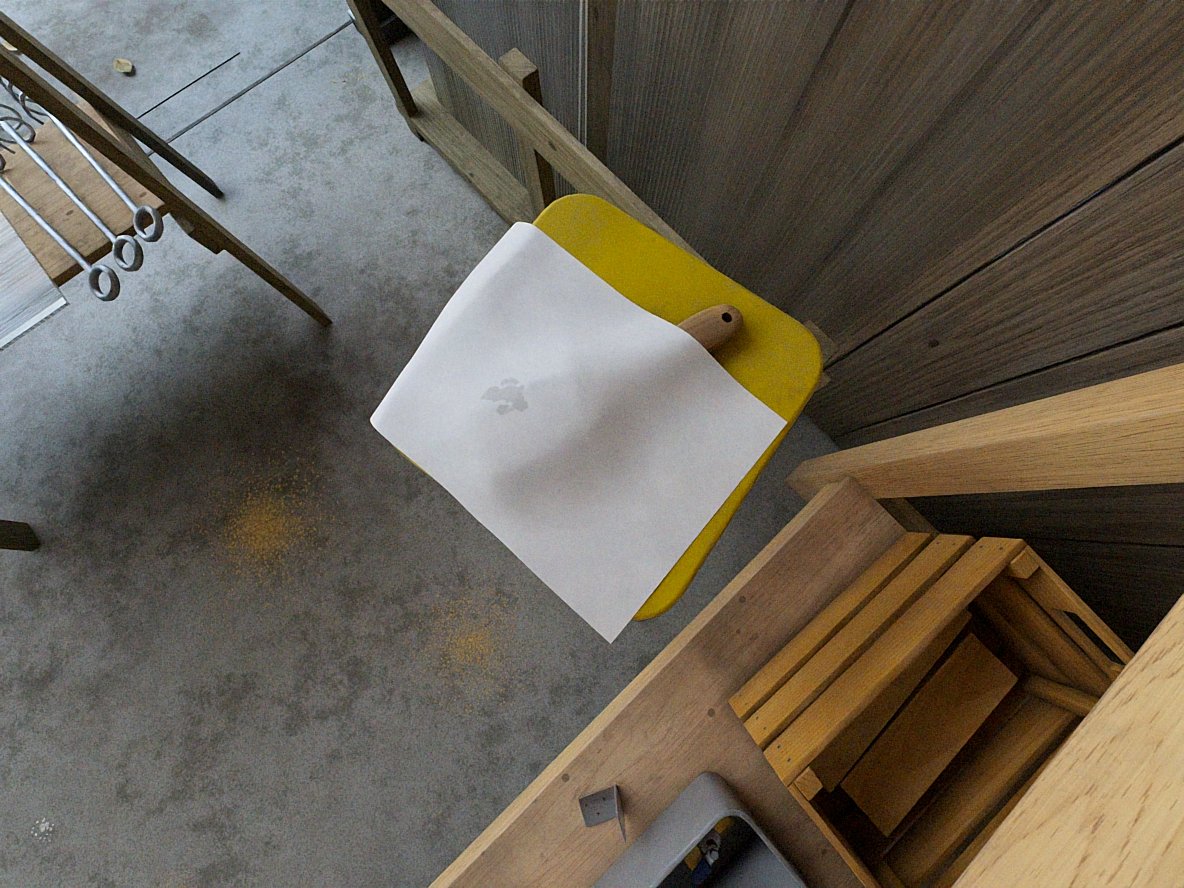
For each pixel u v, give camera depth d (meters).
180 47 1.184
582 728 0.860
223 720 0.862
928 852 0.560
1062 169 0.369
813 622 0.647
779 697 0.556
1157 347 0.403
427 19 0.611
